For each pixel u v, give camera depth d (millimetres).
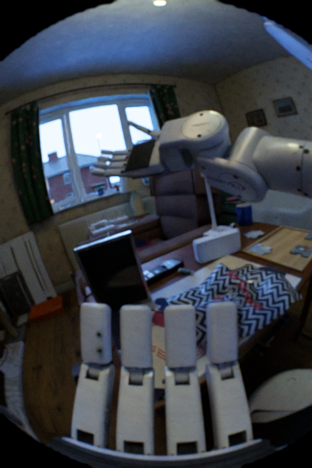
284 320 677
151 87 1733
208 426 406
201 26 711
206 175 270
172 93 1868
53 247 1714
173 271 557
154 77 1830
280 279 351
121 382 58
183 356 65
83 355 64
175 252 706
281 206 1592
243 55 1256
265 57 1157
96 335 68
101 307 74
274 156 176
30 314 1321
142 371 64
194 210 992
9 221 1403
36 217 1438
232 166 208
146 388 56
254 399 275
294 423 73
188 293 425
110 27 583
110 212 1856
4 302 1330
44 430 231
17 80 712
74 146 1741
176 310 73
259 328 270
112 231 1353
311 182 145
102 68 1360
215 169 233
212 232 751
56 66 922
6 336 1035
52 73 1016
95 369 63
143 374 64
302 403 176
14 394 400
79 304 760
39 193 1423
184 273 528
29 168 1387
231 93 2145
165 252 767
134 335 69
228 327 70
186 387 56
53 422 350
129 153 368
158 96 1796
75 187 1860
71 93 1407
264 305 316
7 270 1387
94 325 70
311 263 393
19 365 703
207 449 265
